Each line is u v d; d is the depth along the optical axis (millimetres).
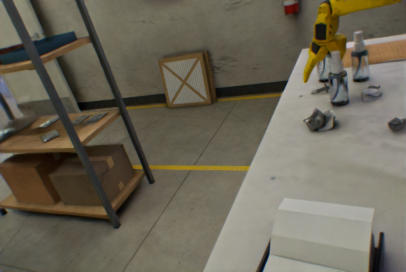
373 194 479
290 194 525
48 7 3694
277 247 389
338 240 361
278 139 677
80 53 3853
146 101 3841
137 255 1784
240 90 3321
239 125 2786
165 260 1702
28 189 2297
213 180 2199
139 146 2237
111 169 2124
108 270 1744
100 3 3423
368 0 622
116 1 3343
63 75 3921
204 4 3026
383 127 617
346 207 392
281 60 3020
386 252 394
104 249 1893
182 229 1869
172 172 2418
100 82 3962
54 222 2257
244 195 552
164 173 2435
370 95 731
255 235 470
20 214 2462
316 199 500
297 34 2855
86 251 1918
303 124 703
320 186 523
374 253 390
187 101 3422
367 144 585
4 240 2226
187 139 2811
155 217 2023
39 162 2176
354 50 784
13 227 2335
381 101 701
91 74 3952
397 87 736
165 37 3341
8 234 2276
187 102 3426
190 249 1722
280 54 2996
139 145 2238
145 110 3685
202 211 1958
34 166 2141
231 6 2945
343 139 617
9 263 2005
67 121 1718
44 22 3822
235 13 2962
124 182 2235
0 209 2489
